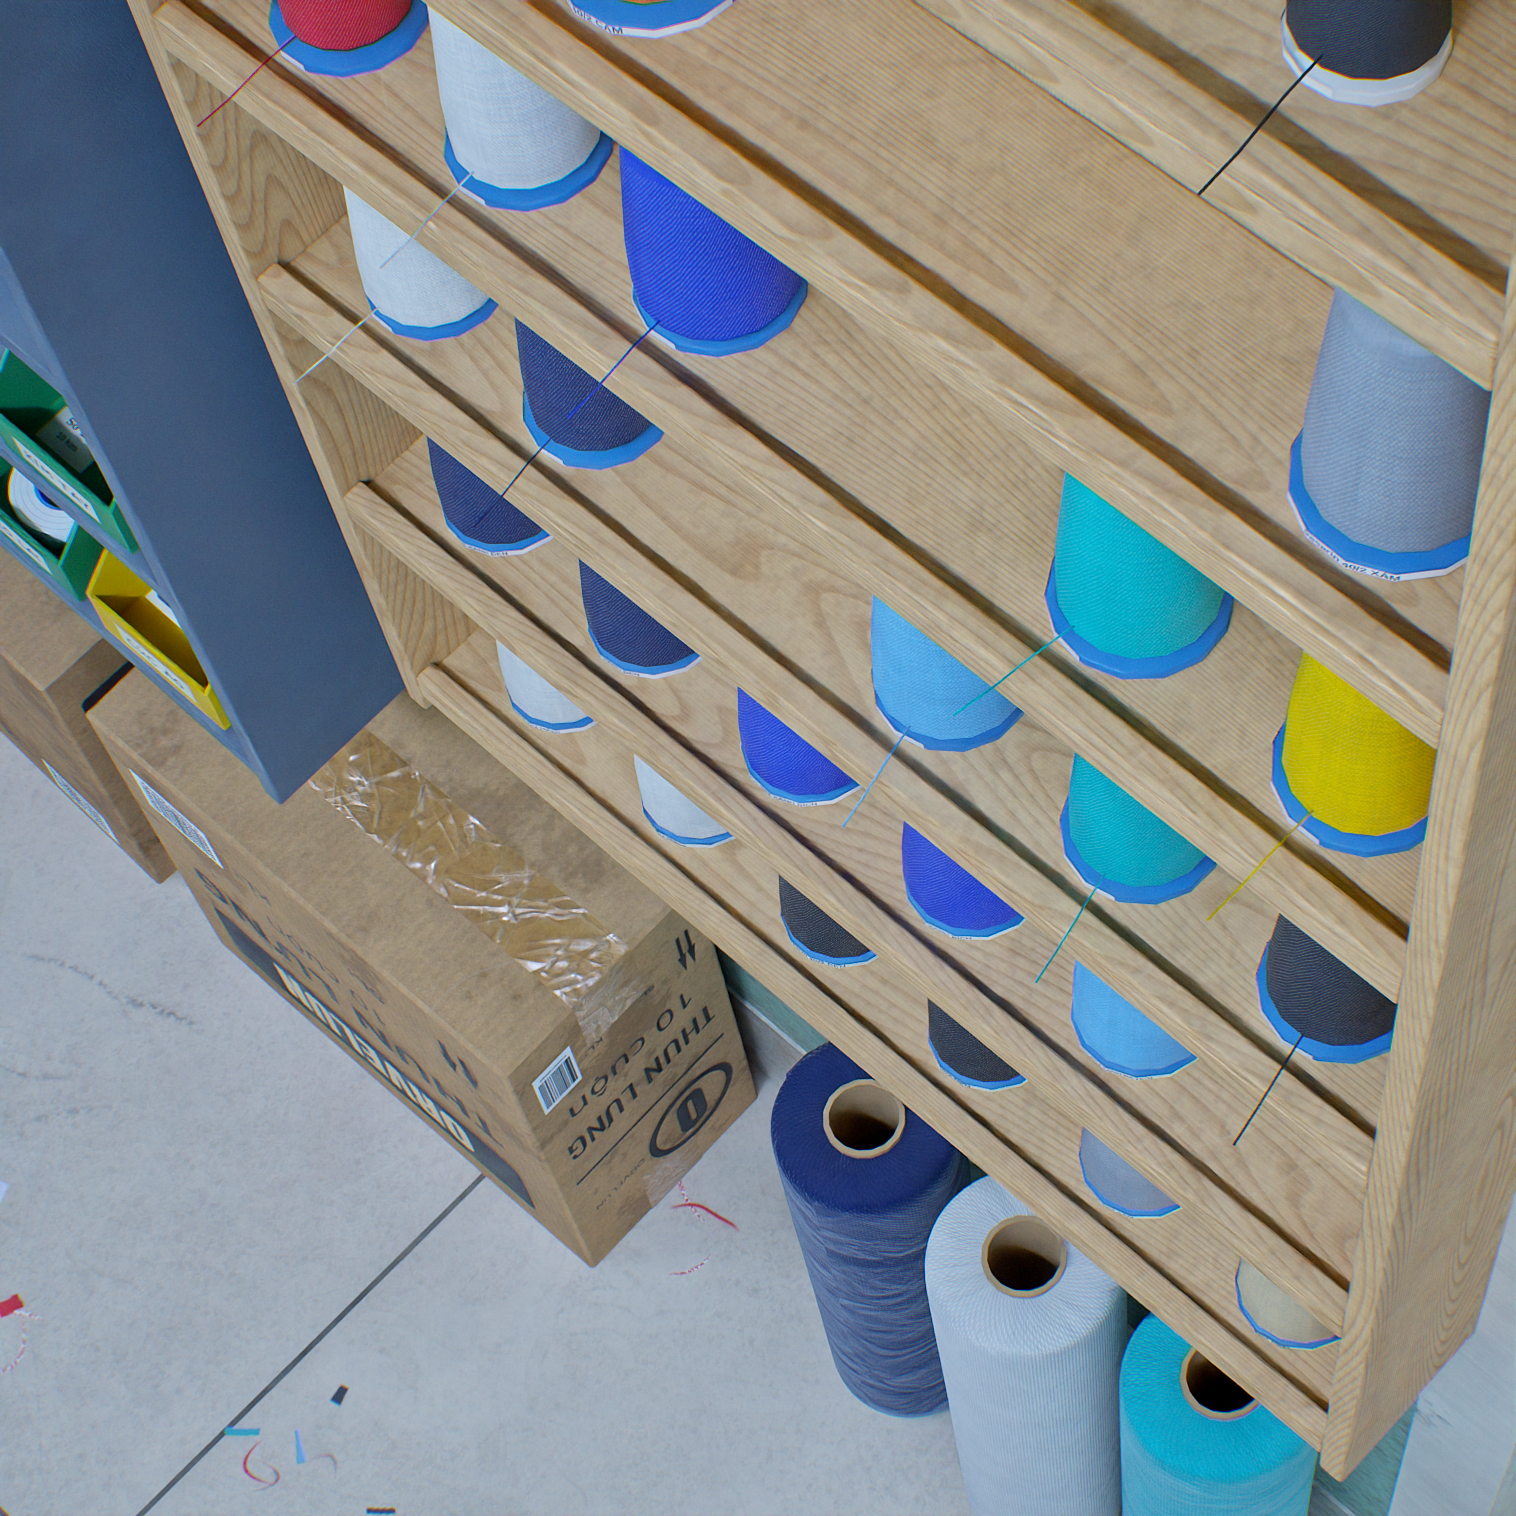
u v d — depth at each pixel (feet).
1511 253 2.563
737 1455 7.334
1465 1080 3.924
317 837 6.765
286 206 4.746
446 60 3.926
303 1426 7.451
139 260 4.874
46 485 5.652
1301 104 2.638
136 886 8.048
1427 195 2.592
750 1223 7.555
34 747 7.929
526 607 5.238
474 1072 6.700
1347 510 3.073
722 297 3.895
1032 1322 5.849
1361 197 2.567
